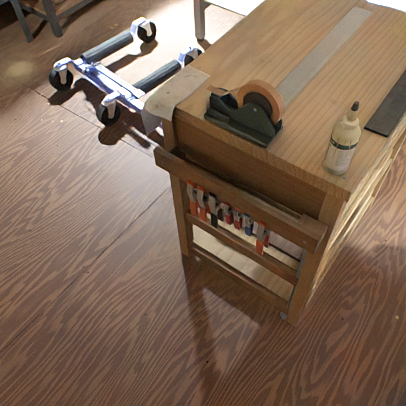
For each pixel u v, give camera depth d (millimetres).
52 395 1413
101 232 1784
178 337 1514
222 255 1612
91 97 2304
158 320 1552
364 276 1649
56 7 2562
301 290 1319
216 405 1384
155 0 2883
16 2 2428
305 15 1283
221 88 1011
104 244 1748
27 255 1723
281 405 1383
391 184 1920
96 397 1405
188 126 1111
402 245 1731
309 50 1181
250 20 1274
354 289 1617
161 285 1634
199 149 1152
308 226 1019
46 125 2174
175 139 1179
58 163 2019
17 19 2740
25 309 1588
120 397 1403
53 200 1888
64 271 1677
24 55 2521
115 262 1697
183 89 1090
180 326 1537
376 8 1296
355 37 1211
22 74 2418
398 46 1181
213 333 1520
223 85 1099
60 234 1781
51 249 1738
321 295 1603
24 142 2103
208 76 1120
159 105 1067
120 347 1497
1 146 2087
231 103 1020
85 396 1408
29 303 1602
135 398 1400
